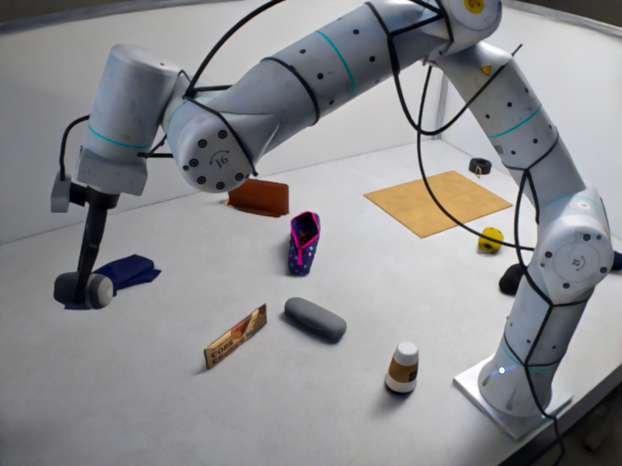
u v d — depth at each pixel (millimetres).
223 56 1439
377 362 1014
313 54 580
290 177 1730
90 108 1307
